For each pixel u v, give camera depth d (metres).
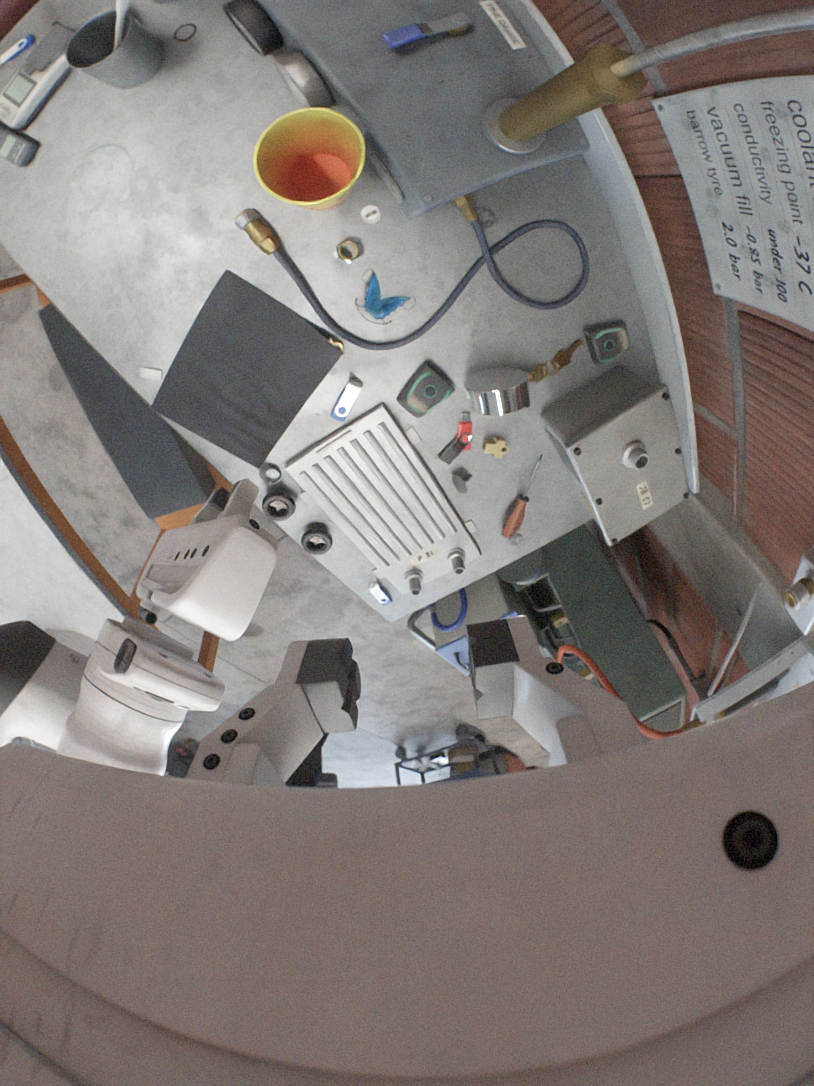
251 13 0.094
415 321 0.395
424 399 0.439
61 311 0.293
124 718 0.209
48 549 0.463
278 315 0.366
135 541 1.551
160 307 0.330
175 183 0.242
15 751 0.050
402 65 0.149
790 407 0.272
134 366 0.365
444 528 0.586
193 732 2.907
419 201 0.236
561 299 0.388
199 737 2.984
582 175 0.284
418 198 0.234
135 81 0.136
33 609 0.539
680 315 0.376
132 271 0.293
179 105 0.181
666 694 0.638
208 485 1.148
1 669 0.190
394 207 0.306
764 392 0.303
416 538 0.591
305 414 0.451
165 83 0.155
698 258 0.277
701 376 0.413
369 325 0.391
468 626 0.090
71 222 0.229
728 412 0.395
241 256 0.315
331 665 0.084
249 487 0.300
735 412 0.382
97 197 0.222
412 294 0.373
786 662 0.369
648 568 1.202
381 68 0.150
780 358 0.251
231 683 2.407
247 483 0.298
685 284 0.327
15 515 0.411
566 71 0.096
